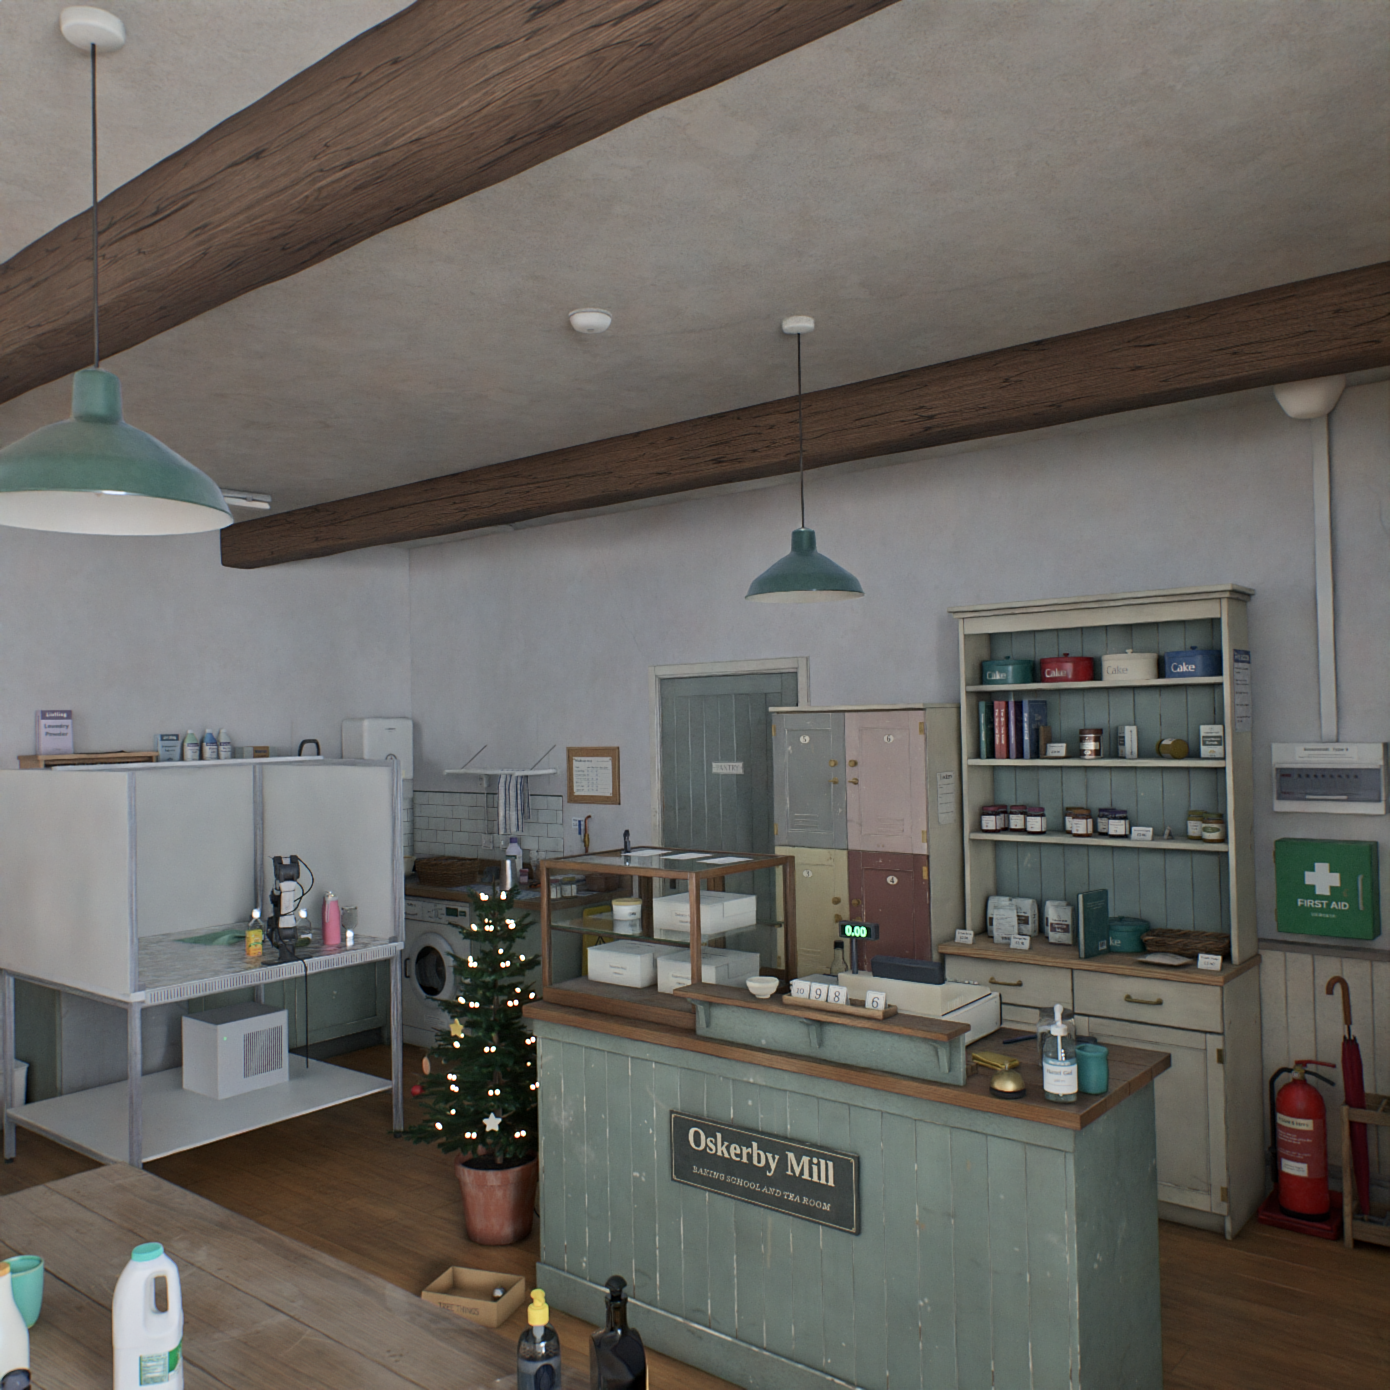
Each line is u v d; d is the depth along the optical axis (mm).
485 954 4349
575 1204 3682
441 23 1876
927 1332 2918
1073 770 4886
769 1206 3203
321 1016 6535
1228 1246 4055
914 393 3998
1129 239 2942
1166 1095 4227
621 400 4315
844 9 1577
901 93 2230
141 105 2216
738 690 6092
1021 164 2529
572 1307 3669
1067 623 4662
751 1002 3158
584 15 1674
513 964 4157
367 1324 2026
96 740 6241
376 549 7610
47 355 2938
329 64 2060
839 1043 3084
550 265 3031
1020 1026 4572
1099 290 3293
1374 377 4221
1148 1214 3034
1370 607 4291
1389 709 4251
